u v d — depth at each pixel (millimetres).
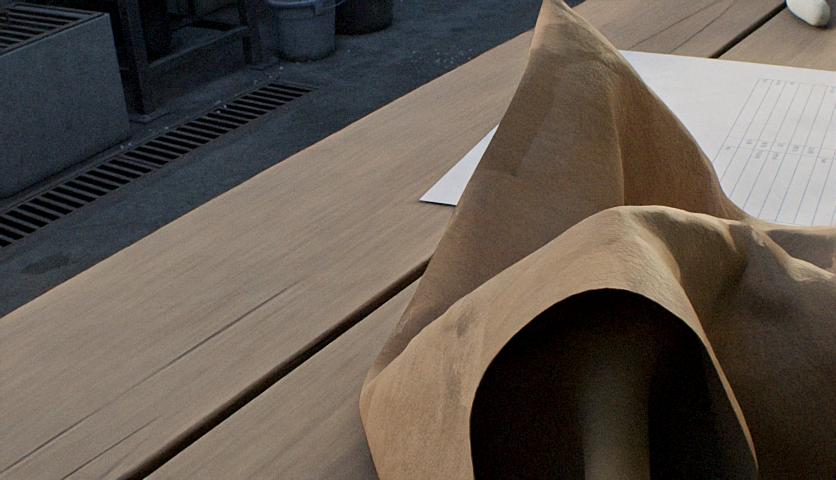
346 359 376
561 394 254
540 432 275
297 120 2908
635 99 380
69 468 331
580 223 250
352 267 432
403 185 494
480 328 244
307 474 323
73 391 368
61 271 2261
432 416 271
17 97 2581
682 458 302
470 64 631
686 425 301
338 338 388
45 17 2772
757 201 454
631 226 242
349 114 2917
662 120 389
